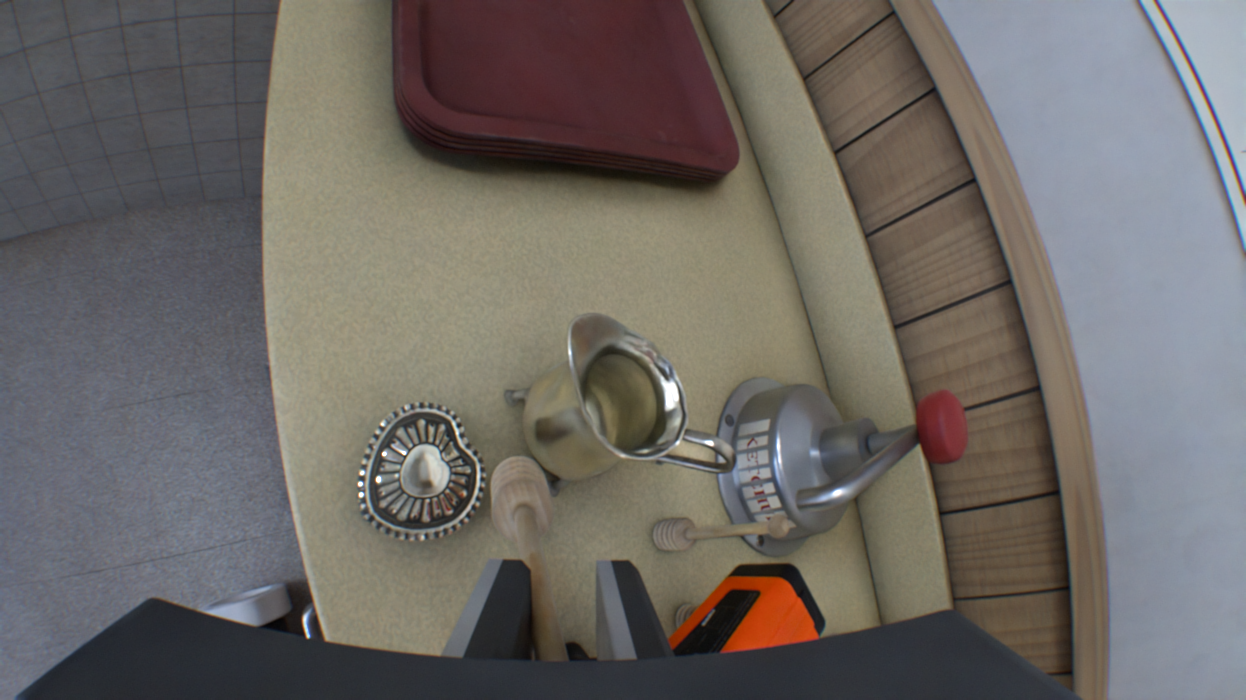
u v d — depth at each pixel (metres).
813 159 0.491
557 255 0.348
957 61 0.353
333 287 0.248
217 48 0.545
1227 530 0.208
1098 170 0.289
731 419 0.405
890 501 0.470
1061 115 0.304
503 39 0.339
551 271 0.342
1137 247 0.272
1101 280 0.303
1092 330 0.316
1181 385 0.250
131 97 0.497
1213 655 0.200
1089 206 0.302
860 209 0.477
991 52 0.341
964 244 0.397
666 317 0.397
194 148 0.703
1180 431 0.252
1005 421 0.384
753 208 0.517
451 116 0.277
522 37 0.352
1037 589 0.360
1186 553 0.242
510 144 0.307
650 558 0.333
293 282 0.234
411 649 0.227
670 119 0.436
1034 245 0.334
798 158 0.505
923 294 0.437
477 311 0.301
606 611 0.074
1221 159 0.188
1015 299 0.366
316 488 0.220
